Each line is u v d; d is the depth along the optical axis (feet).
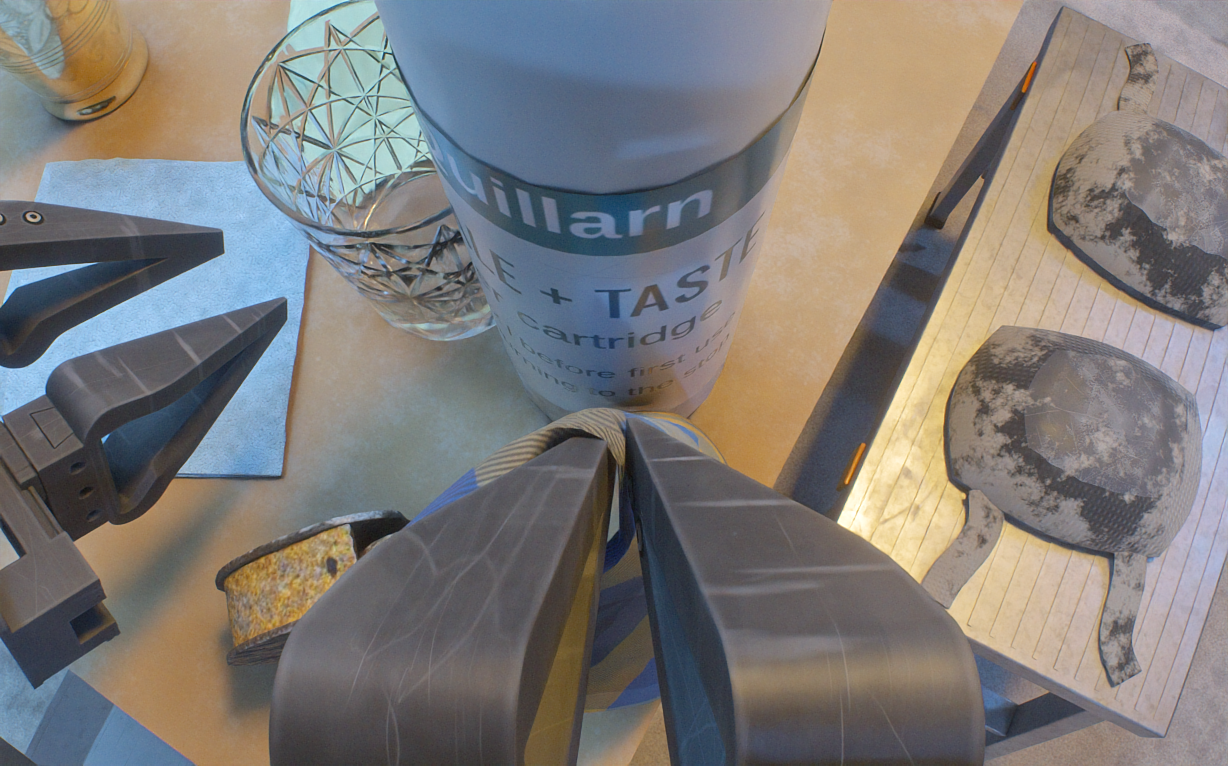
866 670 0.230
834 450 4.118
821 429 4.149
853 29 1.338
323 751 0.231
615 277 0.643
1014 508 2.322
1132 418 2.227
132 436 0.843
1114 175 2.473
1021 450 2.258
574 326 0.743
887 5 1.348
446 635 0.240
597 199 0.539
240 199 1.261
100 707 3.421
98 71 1.268
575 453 0.406
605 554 0.462
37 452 0.710
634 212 0.556
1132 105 2.703
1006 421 2.293
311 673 0.233
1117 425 2.216
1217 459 2.401
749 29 0.432
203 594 1.127
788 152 0.642
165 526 1.154
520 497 0.346
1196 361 2.485
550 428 0.425
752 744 0.227
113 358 0.763
